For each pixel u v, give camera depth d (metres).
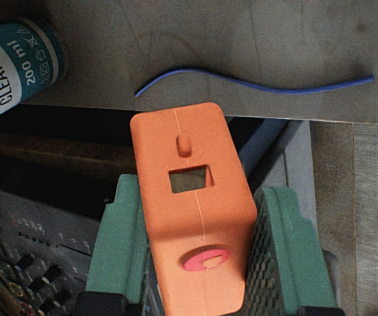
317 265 0.111
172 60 0.293
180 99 0.308
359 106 0.243
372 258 1.329
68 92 0.368
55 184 0.414
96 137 0.464
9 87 0.301
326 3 0.222
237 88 0.278
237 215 0.114
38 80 0.324
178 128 0.133
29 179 0.429
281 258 0.112
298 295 0.103
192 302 0.150
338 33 0.227
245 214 0.114
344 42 0.228
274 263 0.114
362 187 1.210
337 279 0.563
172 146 0.129
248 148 0.383
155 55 0.298
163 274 0.129
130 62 0.313
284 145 0.443
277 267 0.111
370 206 1.230
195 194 0.117
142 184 0.121
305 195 0.516
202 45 0.274
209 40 0.270
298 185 0.488
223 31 0.261
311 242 0.117
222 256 0.126
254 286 0.134
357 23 0.220
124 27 0.298
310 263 0.111
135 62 0.311
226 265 0.134
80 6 0.308
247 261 0.138
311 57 0.242
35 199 0.398
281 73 0.257
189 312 0.157
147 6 0.279
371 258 1.331
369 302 1.436
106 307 0.095
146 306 0.402
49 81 0.339
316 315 0.099
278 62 0.254
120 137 0.451
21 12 0.343
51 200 0.392
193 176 0.345
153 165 0.124
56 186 0.411
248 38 0.255
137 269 0.105
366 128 1.109
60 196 0.396
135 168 0.377
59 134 0.492
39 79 0.324
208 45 0.272
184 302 0.149
